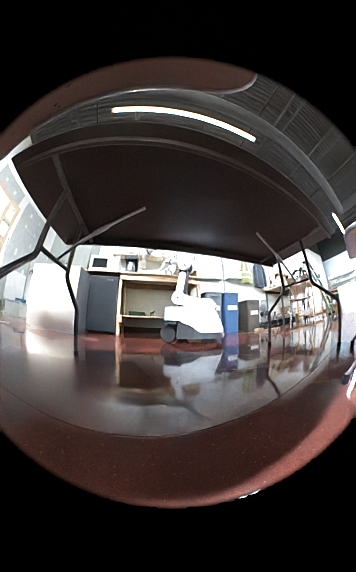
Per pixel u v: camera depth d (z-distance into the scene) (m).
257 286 2.954
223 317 2.187
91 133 0.194
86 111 0.892
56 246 1.924
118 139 0.223
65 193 0.362
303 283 1.650
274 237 0.713
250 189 0.421
